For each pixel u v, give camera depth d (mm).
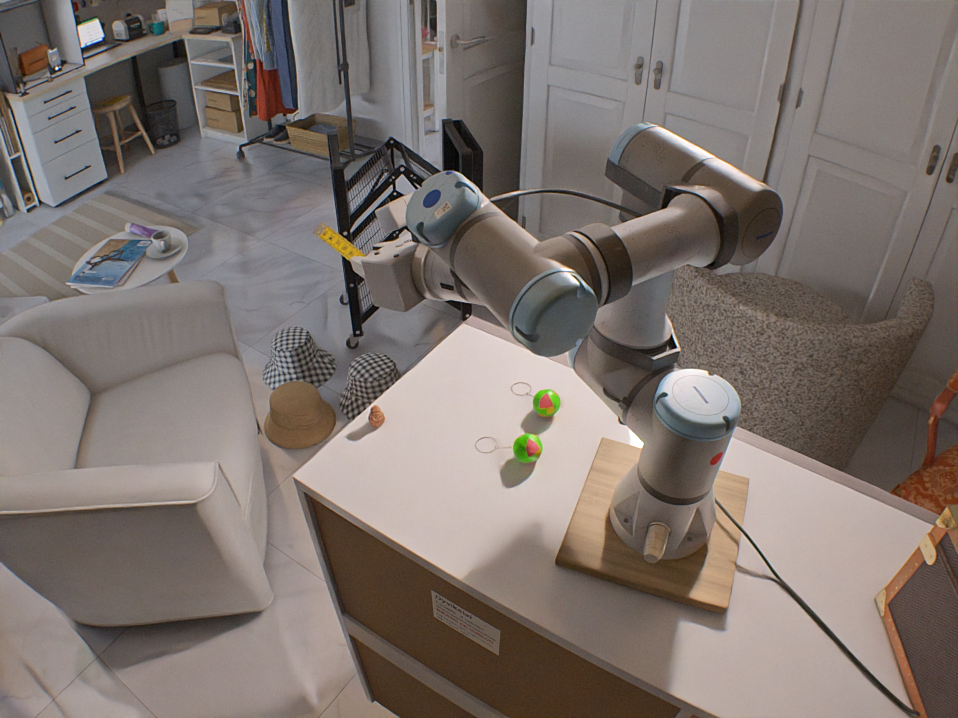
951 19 1554
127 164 4060
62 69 3433
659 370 704
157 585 1455
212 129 4256
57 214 3553
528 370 1022
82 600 1450
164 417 1660
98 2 3637
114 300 1714
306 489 855
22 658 1527
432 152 4020
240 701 1521
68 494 1206
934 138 1785
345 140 3734
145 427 1643
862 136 1937
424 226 517
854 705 607
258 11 3209
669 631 694
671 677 652
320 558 983
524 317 449
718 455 664
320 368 2428
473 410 956
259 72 3519
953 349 2122
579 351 770
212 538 1358
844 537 780
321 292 2872
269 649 1642
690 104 2235
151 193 3685
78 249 3203
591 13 2232
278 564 1848
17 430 1365
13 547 1247
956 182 1814
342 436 914
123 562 1355
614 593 733
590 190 2686
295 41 3101
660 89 2265
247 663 1605
